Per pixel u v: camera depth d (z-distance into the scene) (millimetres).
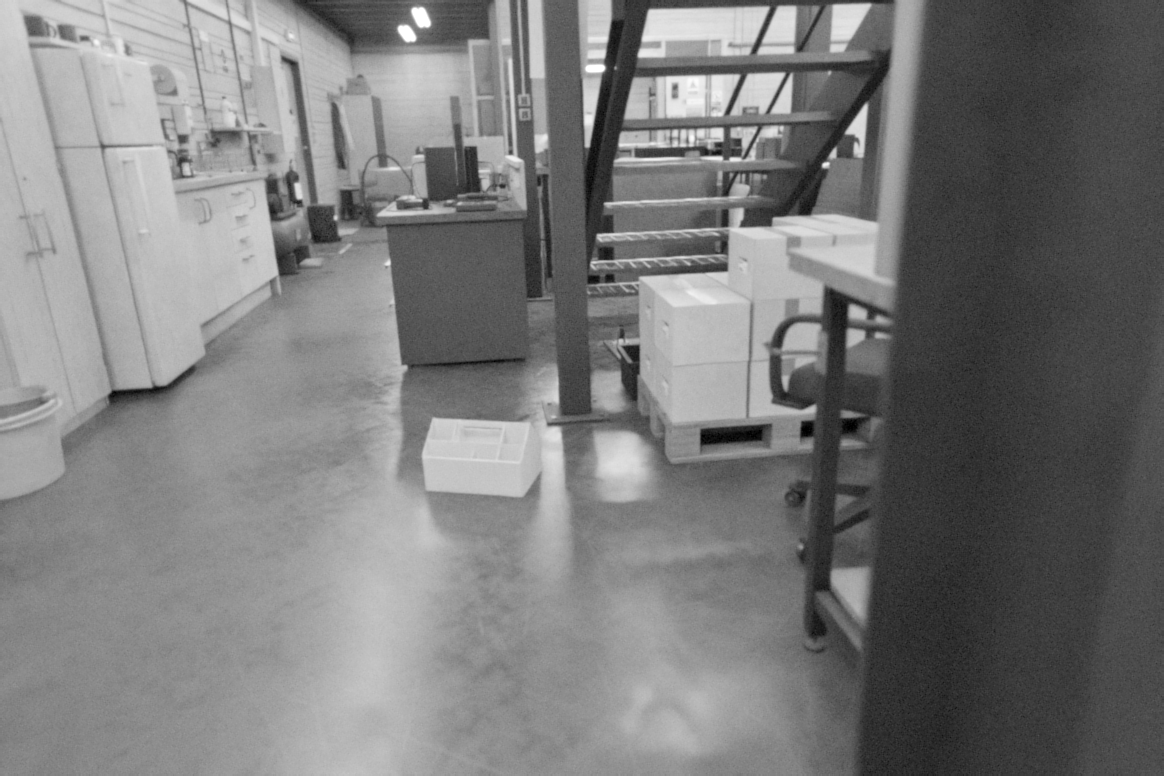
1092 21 490
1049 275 538
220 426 3218
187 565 2155
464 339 3927
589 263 4170
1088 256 503
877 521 642
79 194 3374
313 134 10375
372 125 12918
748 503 2392
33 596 2038
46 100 3258
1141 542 391
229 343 4580
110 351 3580
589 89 14958
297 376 3879
